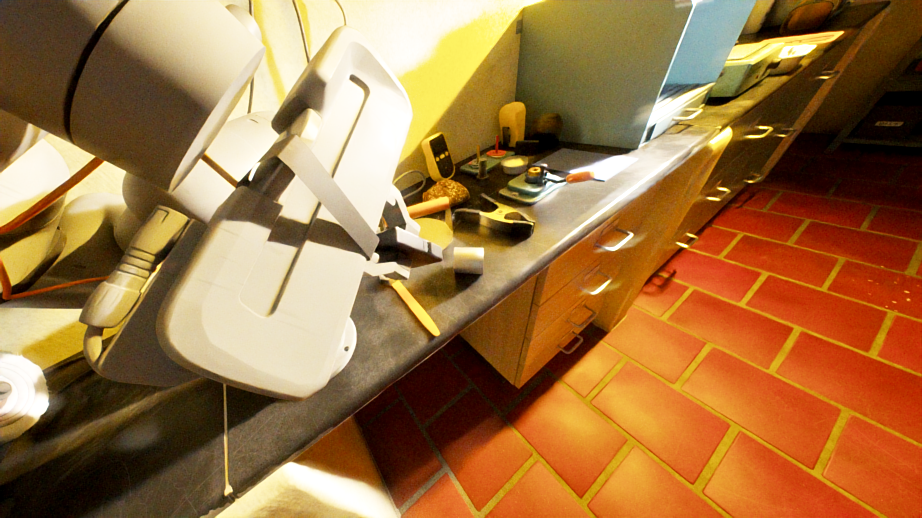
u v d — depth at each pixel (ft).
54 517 0.949
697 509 2.164
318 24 1.549
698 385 2.790
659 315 3.450
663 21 1.618
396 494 2.672
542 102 2.439
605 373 3.076
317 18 1.533
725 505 2.147
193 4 0.252
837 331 2.874
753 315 3.190
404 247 0.538
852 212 3.973
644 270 2.762
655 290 3.733
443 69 2.095
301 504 1.071
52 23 0.200
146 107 0.242
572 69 2.125
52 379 1.525
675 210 2.296
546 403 2.981
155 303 0.288
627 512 2.236
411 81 2.002
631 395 2.857
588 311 3.005
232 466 0.943
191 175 0.598
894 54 4.686
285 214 0.367
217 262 0.295
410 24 1.813
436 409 3.195
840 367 2.639
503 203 1.864
